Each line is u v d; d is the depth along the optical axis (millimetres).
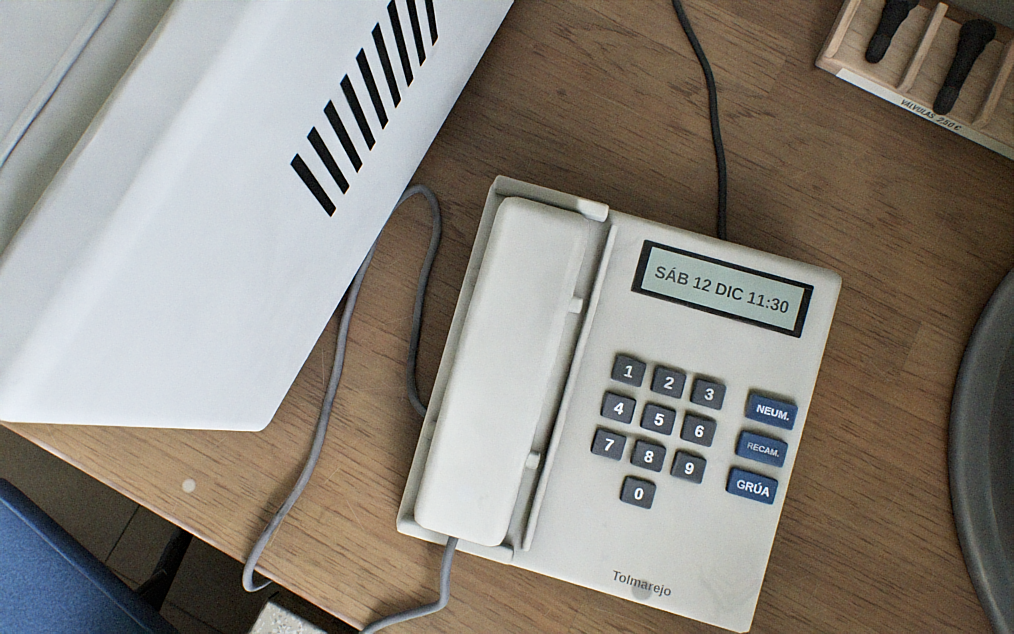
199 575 1240
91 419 214
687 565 346
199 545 1249
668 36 427
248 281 266
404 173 379
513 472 317
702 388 345
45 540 818
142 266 198
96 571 816
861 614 367
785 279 349
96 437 380
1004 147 407
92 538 1250
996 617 359
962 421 376
